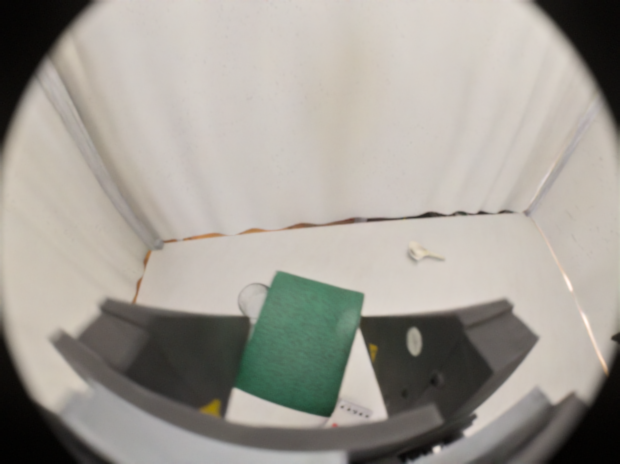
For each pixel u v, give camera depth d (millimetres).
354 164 416
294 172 424
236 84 248
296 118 326
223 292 435
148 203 423
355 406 244
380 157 403
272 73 243
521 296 339
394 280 433
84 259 241
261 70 233
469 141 351
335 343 99
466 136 344
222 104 278
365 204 519
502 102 232
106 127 216
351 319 107
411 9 131
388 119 329
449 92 254
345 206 515
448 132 331
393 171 432
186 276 464
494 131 308
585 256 218
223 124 311
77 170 204
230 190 436
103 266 306
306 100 295
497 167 390
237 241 528
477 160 384
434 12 122
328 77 258
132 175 341
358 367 323
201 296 428
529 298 326
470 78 215
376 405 268
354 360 333
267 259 488
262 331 102
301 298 114
